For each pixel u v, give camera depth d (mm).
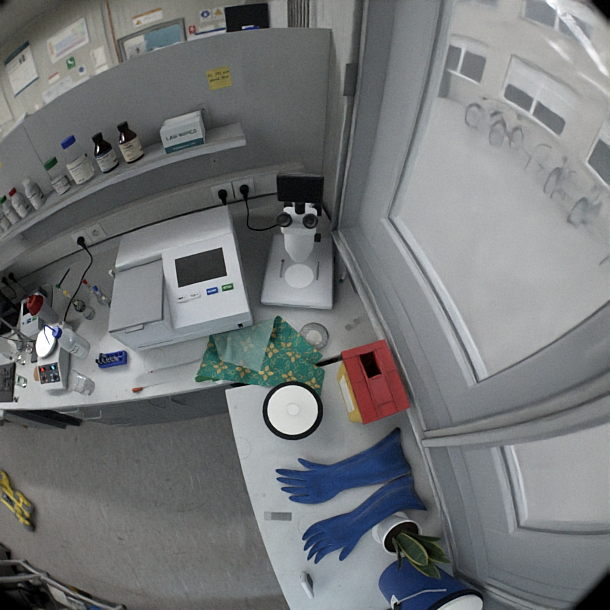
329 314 849
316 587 397
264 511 536
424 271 430
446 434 415
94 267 969
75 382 692
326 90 735
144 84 532
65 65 1481
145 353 769
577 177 116
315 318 842
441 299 397
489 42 126
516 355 246
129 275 716
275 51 573
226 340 790
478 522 274
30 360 711
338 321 836
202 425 1444
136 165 625
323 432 658
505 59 124
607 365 108
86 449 1251
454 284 356
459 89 212
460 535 320
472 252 302
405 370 574
